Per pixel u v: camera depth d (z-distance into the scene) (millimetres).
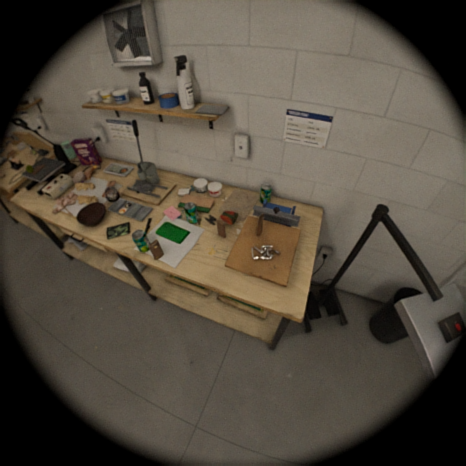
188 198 1336
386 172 1005
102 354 1504
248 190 1415
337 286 1823
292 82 890
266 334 1452
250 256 975
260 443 1160
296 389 1365
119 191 1430
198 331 1636
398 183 1017
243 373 1442
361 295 1789
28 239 2241
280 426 1223
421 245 1209
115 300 1795
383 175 1022
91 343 1552
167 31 896
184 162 1459
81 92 1326
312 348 1539
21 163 1628
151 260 1070
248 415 1271
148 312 1732
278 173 1249
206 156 1354
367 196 1137
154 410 1280
